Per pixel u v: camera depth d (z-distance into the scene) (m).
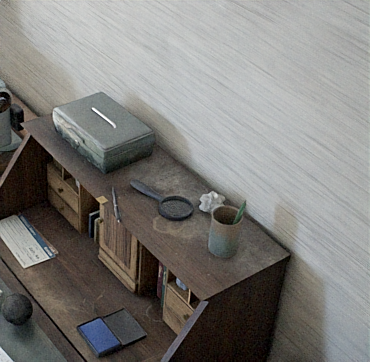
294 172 1.774
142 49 2.106
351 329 1.794
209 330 1.818
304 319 1.927
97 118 2.099
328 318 1.849
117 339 1.977
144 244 1.846
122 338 1.987
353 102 1.556
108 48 2.246
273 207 1.879
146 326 2.029
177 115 2.077
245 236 1.894
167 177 2.055
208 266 1.803
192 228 1.903
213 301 1.760
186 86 2.000
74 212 2.269
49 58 2.569
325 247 1.774
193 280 1.764
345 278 1.753
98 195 1.976
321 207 1.740
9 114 2.495
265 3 1.663
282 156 1.790
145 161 2.103
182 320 1.966
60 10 2.401
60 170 2.295
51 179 2.322
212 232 1.803
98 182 2.018
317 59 1.597
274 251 1.859
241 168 1.930
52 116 2.146
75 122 2.078
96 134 2.040
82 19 2.310
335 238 1.736
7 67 2.872
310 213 1.777
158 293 2.108
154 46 2.055
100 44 2.274
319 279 1.829
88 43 2.329
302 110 1.685
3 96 2.400
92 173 2.045
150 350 1.967
